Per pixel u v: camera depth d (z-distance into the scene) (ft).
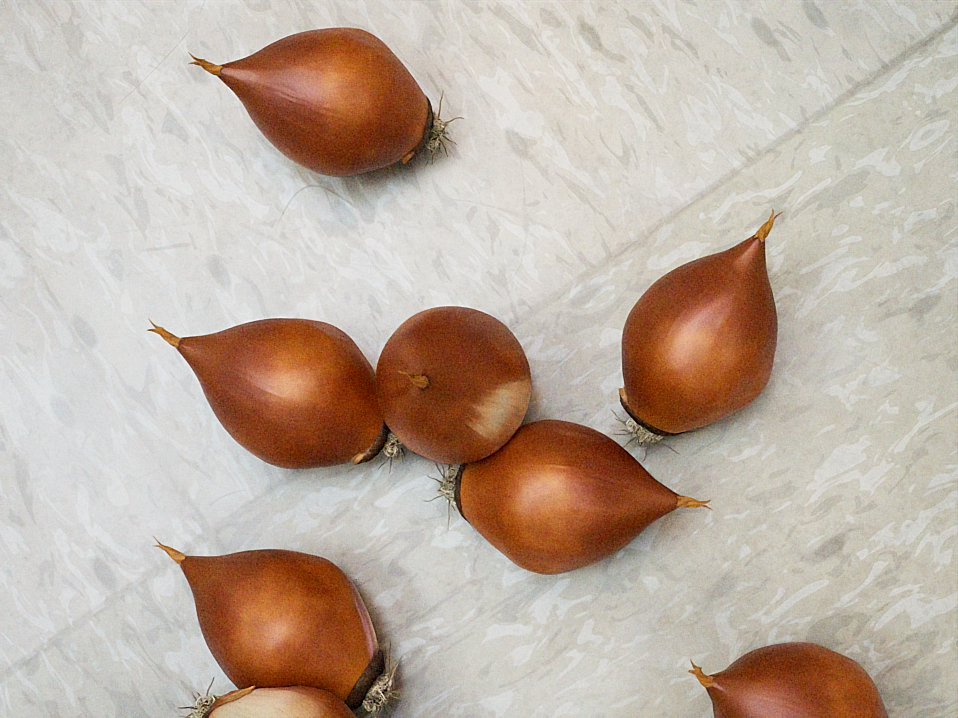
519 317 1.432
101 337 1.430
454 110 1.460
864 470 1.412
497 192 1.449
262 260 1.440
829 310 1.433
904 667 1.388
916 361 1.426
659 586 1.398
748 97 1.461
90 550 1.403
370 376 1.335
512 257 1.440
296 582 1.280
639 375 1.325
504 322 1.432
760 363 1.309
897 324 1.431
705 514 1.407
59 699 1.385
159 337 1.430
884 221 1.445
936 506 1.408
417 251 1.441
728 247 1.441
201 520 1.407
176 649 1.391
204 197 1.448
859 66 1.465
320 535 1.405
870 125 1.457
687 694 1.385
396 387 1.253
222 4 1.474
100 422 1.419
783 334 1.430
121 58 1.467
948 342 1.429
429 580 1.399
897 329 1.430
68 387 1.423
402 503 1.409
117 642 1.391
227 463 1.414
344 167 1.365
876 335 1.430
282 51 1.335
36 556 1.402
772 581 1.399
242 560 1.308
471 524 1.346
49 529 1.406
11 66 1.466
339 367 1.302
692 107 1.460
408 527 1.406
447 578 1.399
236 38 1.470
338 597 1.289
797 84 1.463
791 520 1.406
